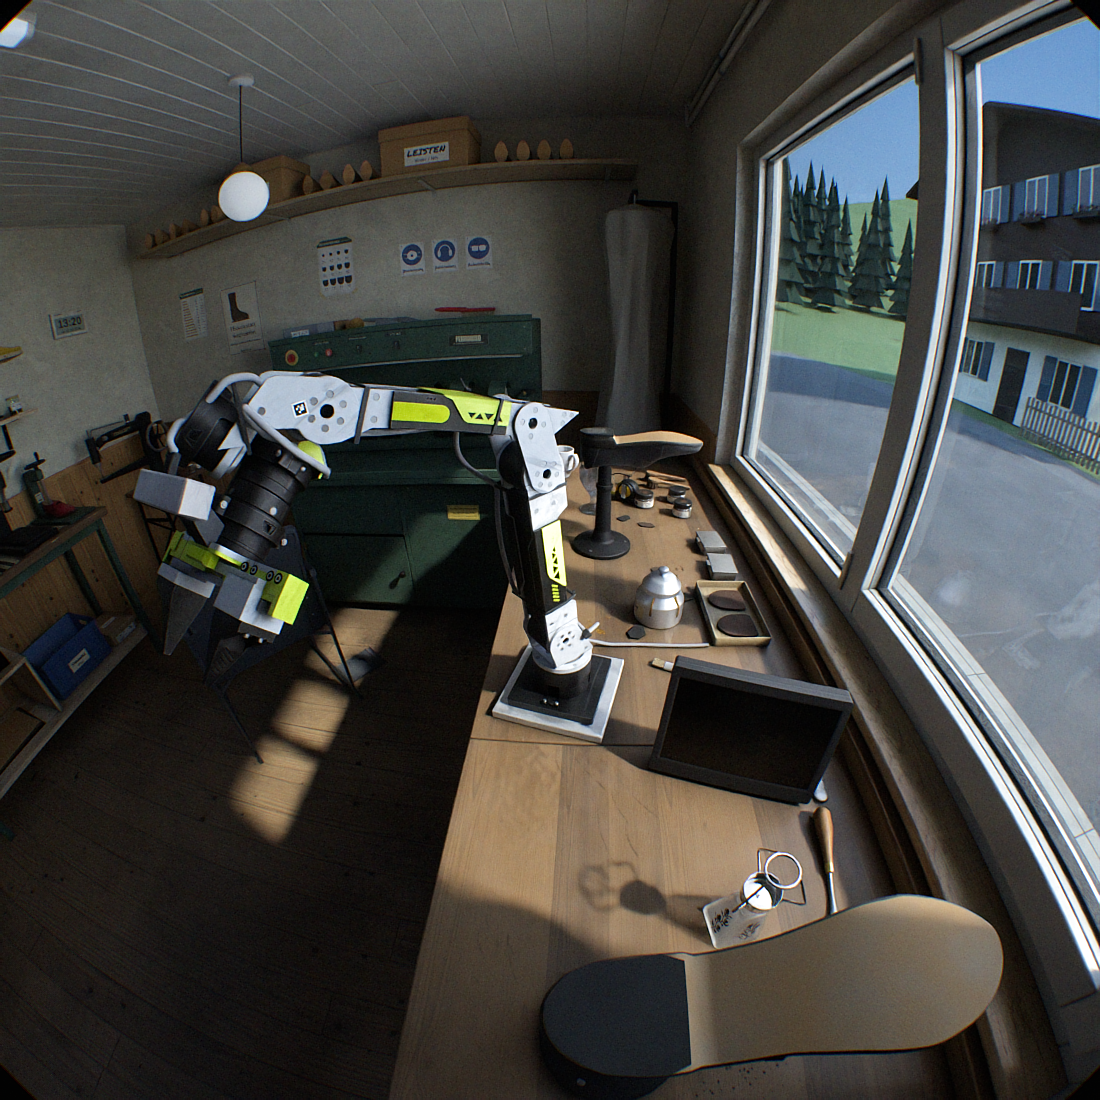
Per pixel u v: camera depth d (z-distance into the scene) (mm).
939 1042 107
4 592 1070
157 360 2191
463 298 2020
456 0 697
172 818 1215
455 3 710
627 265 1566
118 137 850
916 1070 200
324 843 1251
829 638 735
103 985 622
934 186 392
